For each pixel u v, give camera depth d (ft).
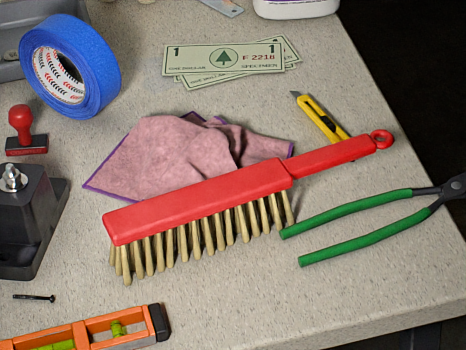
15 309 3.619
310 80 4.580
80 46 4.138
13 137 4.244
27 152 4.209
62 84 4.410
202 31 4.865
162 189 3.987
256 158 4.129
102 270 3.752
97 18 4.951
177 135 4.113
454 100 9.230
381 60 9.680
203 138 4.045
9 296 3.663
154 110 4.431
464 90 9.335
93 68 4.147
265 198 3.915
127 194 4.029
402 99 9.245
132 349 3.478
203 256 3.800
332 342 3.602
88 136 4.307
